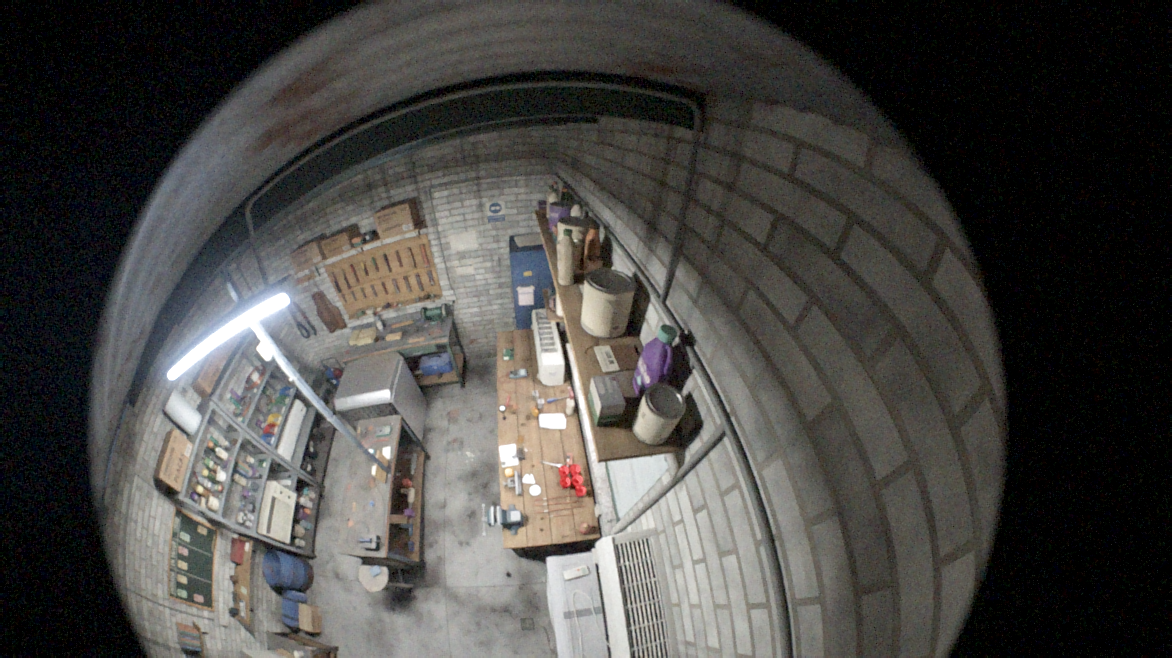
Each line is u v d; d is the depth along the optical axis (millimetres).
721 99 208
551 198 1444
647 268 802
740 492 502
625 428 768
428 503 2892
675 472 808
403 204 1793
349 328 3087
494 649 2126
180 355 425
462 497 2940
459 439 3311
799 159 160
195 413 1056
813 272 244
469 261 2708
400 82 144
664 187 559
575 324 999
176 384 895
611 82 245
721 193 372
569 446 2250
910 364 119
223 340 1393
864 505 200
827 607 227
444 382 3586
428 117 280
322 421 3460
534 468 2153
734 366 493
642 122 503
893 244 87
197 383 1100
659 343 653
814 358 287
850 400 229
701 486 662
